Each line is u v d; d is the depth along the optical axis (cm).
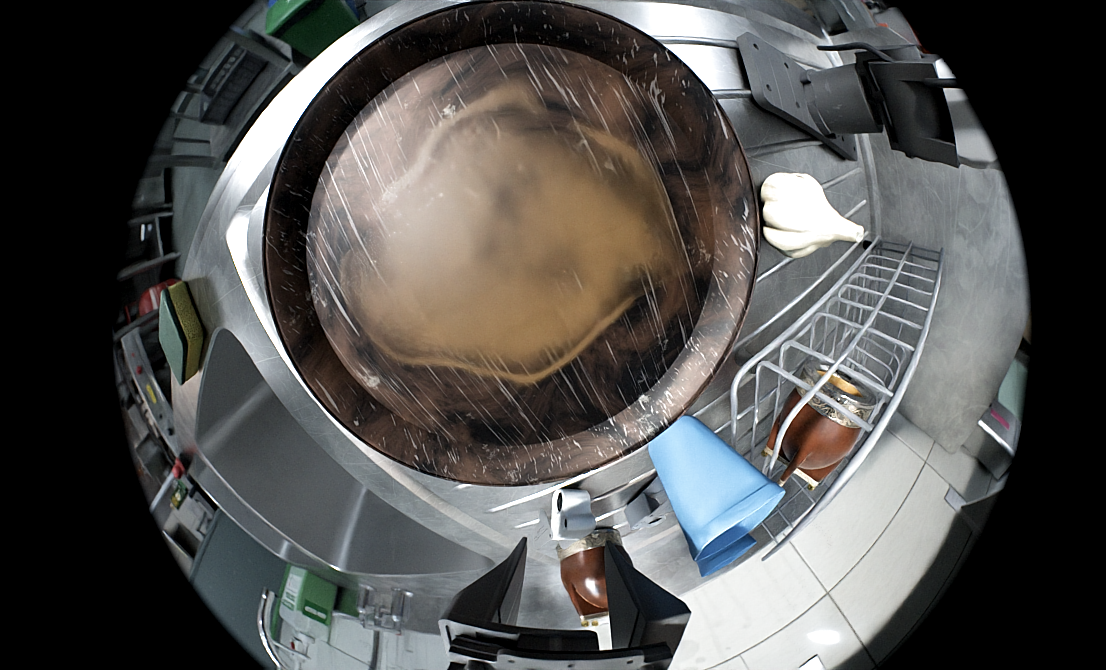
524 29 6.4
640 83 9.0
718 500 10.8
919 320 14.4
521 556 10.5
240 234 6.3
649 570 28.2
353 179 8.2
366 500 43.2
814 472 14.7
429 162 9.1
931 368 12.4
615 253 12.5
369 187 8.7
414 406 13.4
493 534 20.7
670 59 7.1
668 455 15.8
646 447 19.1
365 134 7.5
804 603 11.1
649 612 5.9
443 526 18.4
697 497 11.8
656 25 7.6
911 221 11.4
